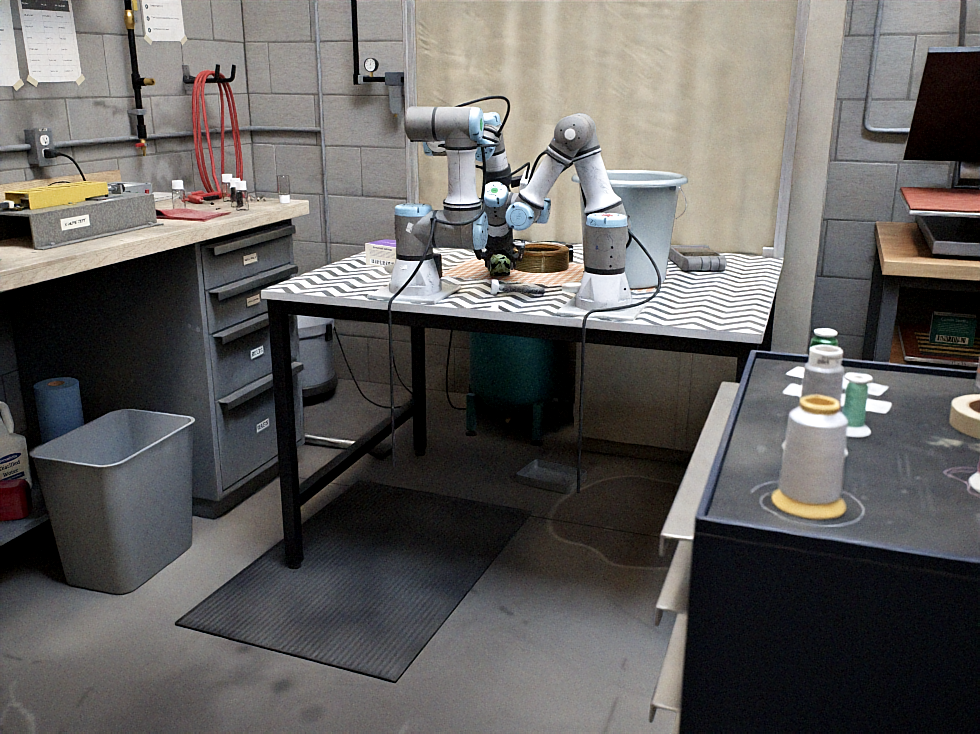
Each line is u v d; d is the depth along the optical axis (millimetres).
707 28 2658
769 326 2774
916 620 832
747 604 883
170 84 3459
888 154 3149
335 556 2605
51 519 2405
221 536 2737
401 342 4002
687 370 3115
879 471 1004
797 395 1239
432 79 2973
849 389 1097
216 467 2770
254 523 2816
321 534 2730
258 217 2751
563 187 2931
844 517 899
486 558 2596
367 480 3116
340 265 2608
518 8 2824
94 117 3125
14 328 2887
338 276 2465
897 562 823
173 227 2462
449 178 2144
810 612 864
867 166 3181
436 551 2633
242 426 2871
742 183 2747
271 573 2516
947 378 1313
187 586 2470
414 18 2912
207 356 2672
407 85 2957
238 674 2109
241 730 1930
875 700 866
